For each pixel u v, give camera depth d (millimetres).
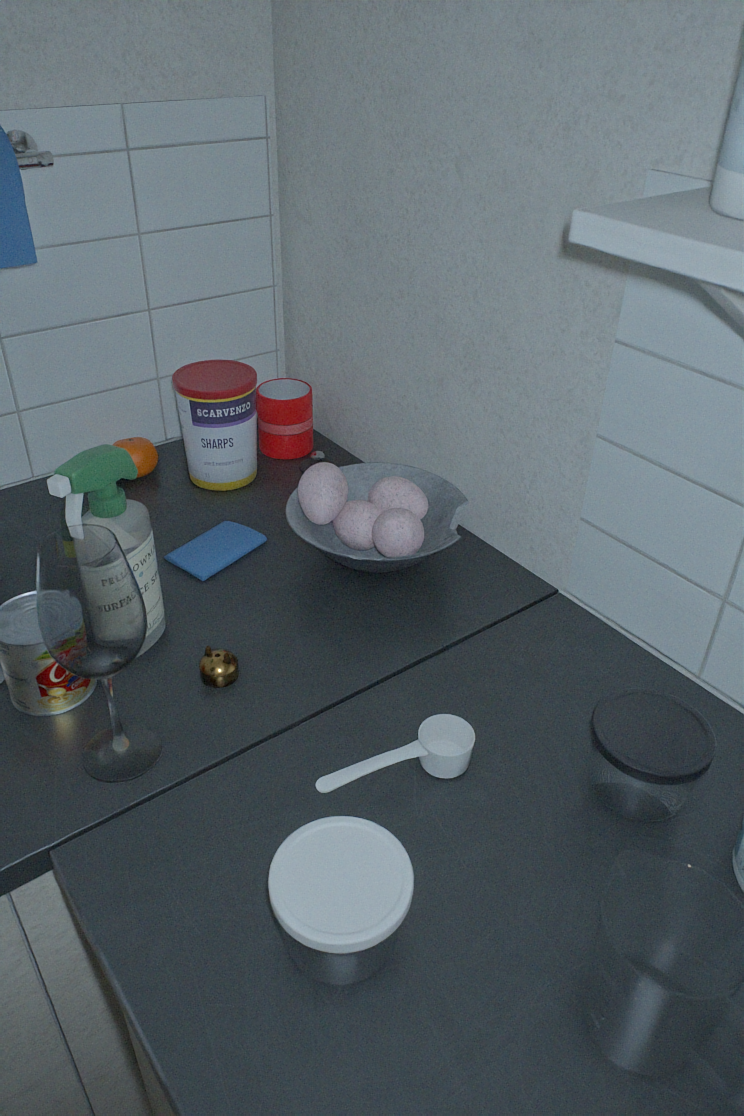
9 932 718
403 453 1151
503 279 894
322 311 1197
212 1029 555
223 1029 556
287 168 1150
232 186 1133
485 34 808
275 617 915
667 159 700
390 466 1066
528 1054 546
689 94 667
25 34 918
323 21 991
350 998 574
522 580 981
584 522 904
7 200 861
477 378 979
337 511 967
